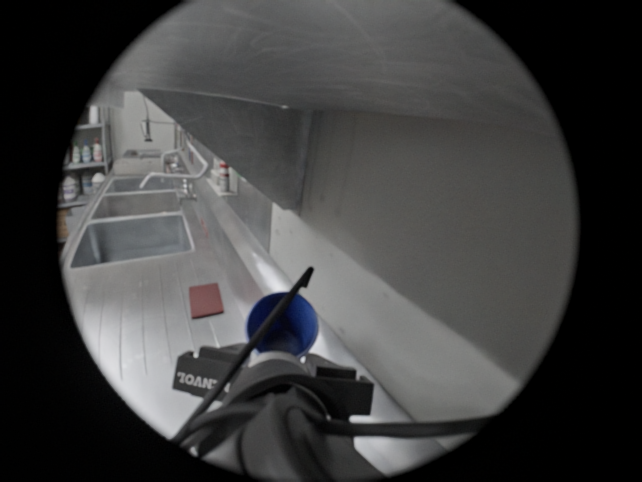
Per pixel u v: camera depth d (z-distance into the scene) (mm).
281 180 398
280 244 524
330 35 66
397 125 243
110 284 694
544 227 148
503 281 176
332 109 301
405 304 262
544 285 149
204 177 1201
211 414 68
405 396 272
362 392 162
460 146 193
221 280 828
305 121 376
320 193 374
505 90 79
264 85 179
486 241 185
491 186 177
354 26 57
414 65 80
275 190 399
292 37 72
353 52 79
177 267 852
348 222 326
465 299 204
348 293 345
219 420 72
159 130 2561
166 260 879
